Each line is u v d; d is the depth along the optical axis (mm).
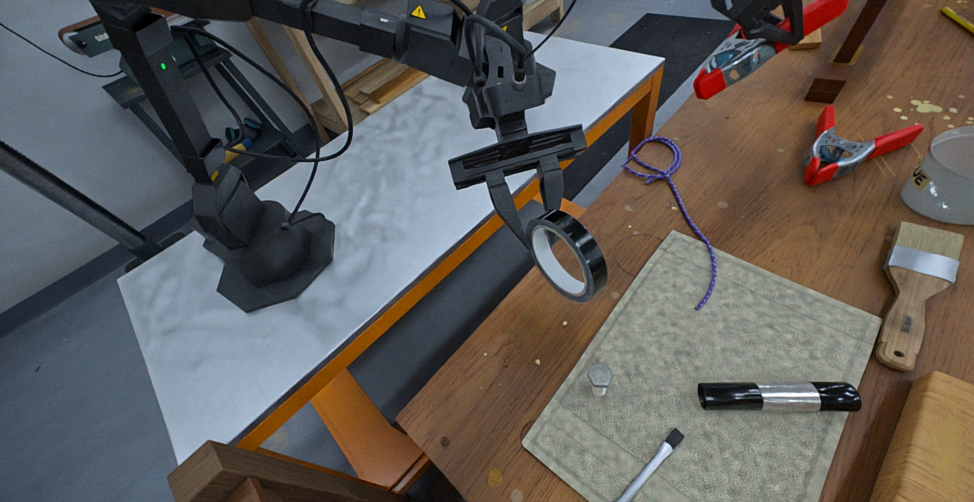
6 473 1419
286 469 390
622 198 620
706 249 527
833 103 655
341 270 618
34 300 1876
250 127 2036
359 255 630
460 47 390
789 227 527
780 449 376
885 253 479
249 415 493
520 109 320
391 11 2479
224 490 315
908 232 474
